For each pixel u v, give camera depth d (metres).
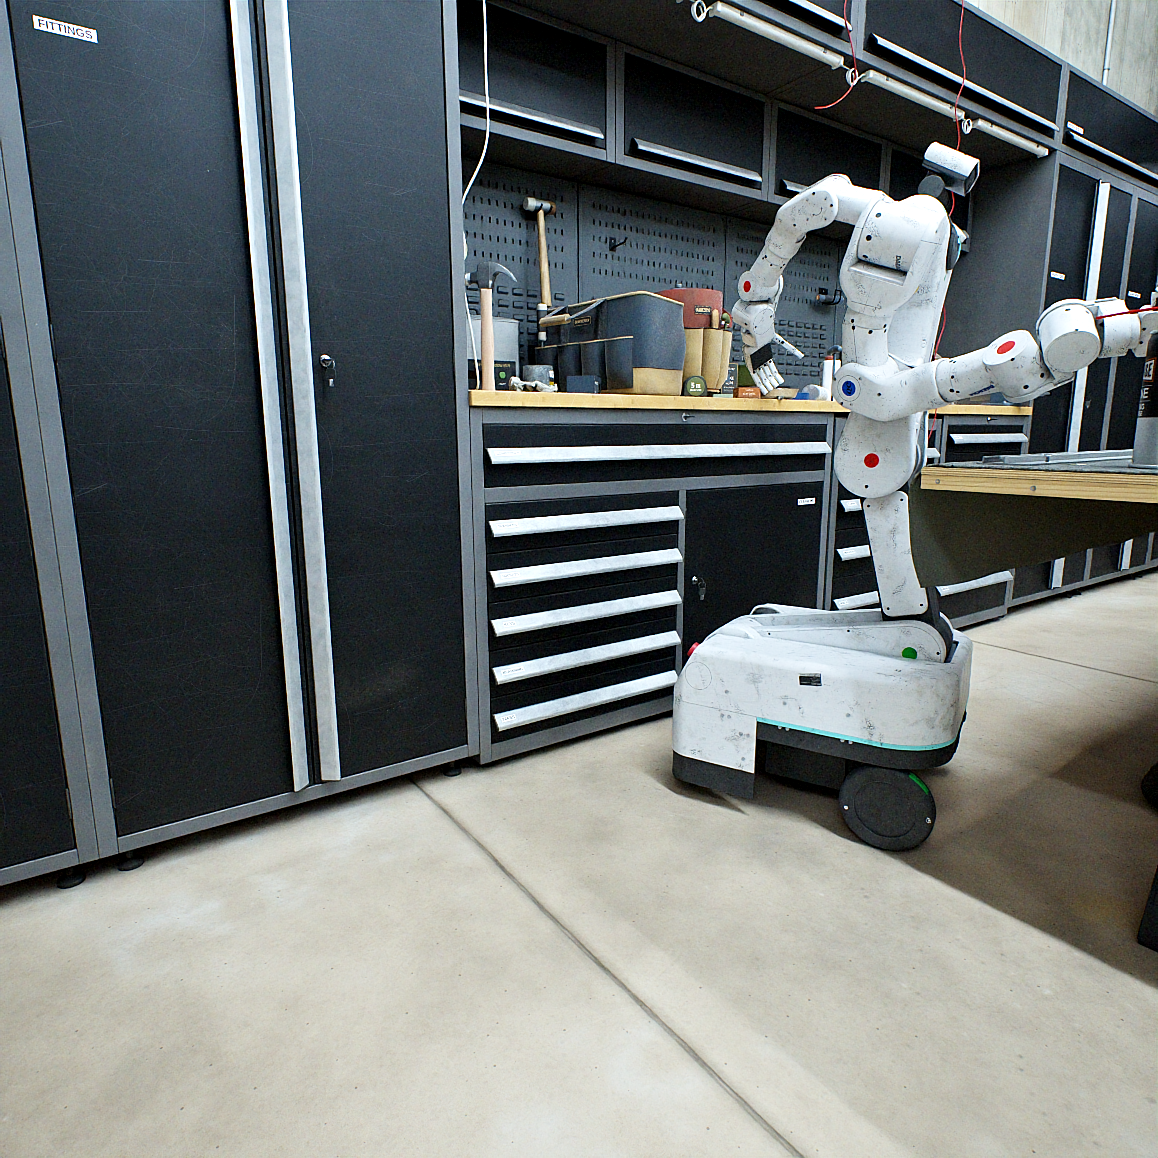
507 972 1.187
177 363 1.353
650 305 1.987
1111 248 3.391
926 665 1.520
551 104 2.049
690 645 2.223
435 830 1.611
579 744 2.050
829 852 1.520
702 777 1.707
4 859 1.318
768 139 2.524
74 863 1.380
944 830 1.601
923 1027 1.074
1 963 1.213
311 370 1.460
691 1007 1.113
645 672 2.136
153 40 1.260
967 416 2.908
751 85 2.424
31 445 1.249
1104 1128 0.918
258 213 1.374
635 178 2.332
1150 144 3.456
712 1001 1.125
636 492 2.013
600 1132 0.916
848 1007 1.112
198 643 1.445
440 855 1.516
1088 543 1.777
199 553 1.422
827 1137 0.908
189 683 1.447
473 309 2.101
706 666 1.656
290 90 1.364
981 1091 0.970
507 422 1.756
